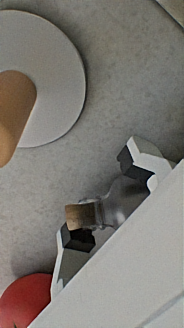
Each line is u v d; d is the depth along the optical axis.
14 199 0.201
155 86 0.163
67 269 0.179
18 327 0.200
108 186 0.196
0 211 0.206
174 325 0.094
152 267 0.105
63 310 0.144
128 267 0.115
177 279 0.095
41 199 0.201
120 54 0.155
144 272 0.107
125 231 0.123
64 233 0.187
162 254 0.103
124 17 0.146
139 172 0.154
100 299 0.123
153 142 0.180
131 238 0.118
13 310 0.199
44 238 0.219
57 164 0.188
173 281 0.096
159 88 0.164
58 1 0.143
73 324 0.134
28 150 0.183
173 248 0.100
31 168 0.189
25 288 0.206
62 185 0.195
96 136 0.178
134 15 0.146
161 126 0.175
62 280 0.169
